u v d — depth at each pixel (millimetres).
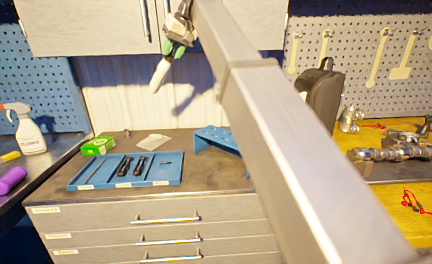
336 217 169
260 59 299
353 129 958
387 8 910
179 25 544
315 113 809
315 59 984
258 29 671
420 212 516
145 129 1134
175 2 627
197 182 664
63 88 975
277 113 236
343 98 1075
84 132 1099
